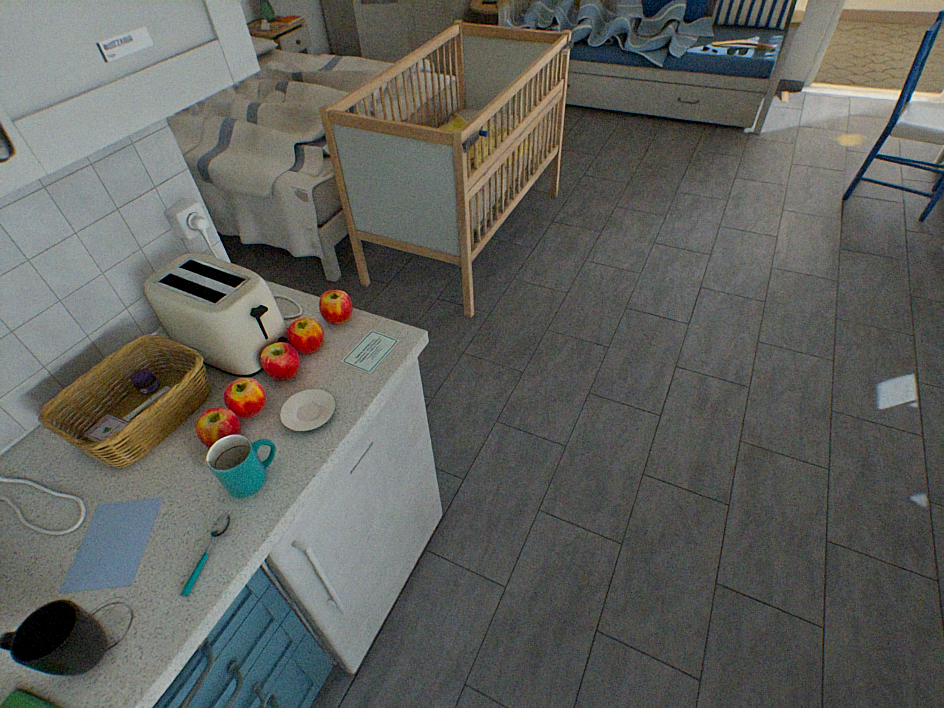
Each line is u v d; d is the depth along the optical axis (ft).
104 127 2.618
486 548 6.111
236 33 3.104
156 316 4.385
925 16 17.061
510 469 6.806
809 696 5.048
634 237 10.177
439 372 8.004
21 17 2.257
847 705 4.995
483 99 10.572
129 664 2.731
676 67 12.734
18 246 3.396
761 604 5.599
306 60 12.020
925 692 5.051
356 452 3.898
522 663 5.305
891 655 5.257
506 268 9.690
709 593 5.688
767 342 8.147
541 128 9.947
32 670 2.739
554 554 6.032
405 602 5.745
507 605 5.680
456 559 6.039
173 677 2.776
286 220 8.977
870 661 5.227
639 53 12.672
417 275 9.656
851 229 10.027
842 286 8.949
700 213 10.632
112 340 4.112
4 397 3.575
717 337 8.264
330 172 8.923
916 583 5.698
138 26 2.656
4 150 2.216
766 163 11.851
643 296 8.997
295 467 3.476
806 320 8.436
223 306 3.647
